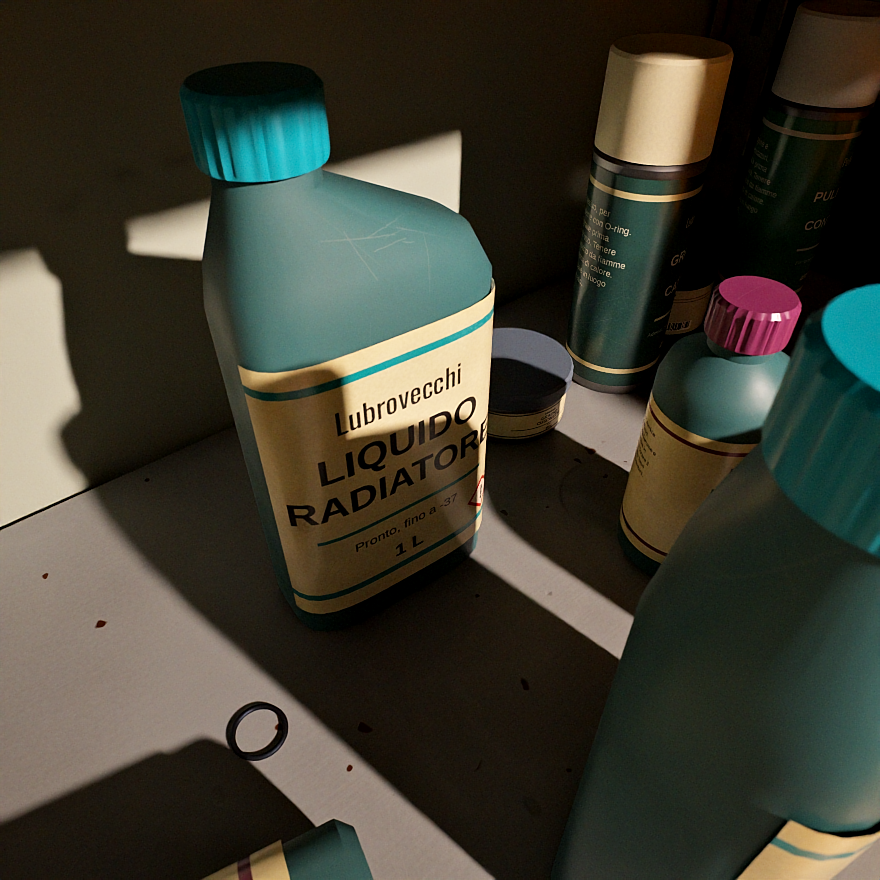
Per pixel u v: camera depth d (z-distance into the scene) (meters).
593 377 0.464
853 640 0.102
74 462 0.399
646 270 0.406
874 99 0.444
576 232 0.586
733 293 0.269
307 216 0.205
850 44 0.416
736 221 0.522
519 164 0.501
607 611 0.338
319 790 0.276
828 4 0.436
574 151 0.531
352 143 0.405
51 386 0.367
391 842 0.261
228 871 0.206
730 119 0.602
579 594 0.345
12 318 0.336
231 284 0.211
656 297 0.420
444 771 0.281
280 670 0.315
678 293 0.482
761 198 0.492
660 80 0.340
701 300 0.493
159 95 0.326
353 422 0.248
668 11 0.516
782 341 0.266
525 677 0.312
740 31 0.565
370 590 0.316
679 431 0.291
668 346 0.511
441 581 0.352
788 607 0.107
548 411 0.419
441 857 0.257
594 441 0.432
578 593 0.346
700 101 0.346
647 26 0.510
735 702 0.119
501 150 0.483
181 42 0.320
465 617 0.336
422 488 0.295
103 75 0.308
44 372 0.360
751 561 0.111
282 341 0.217
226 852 0.259
